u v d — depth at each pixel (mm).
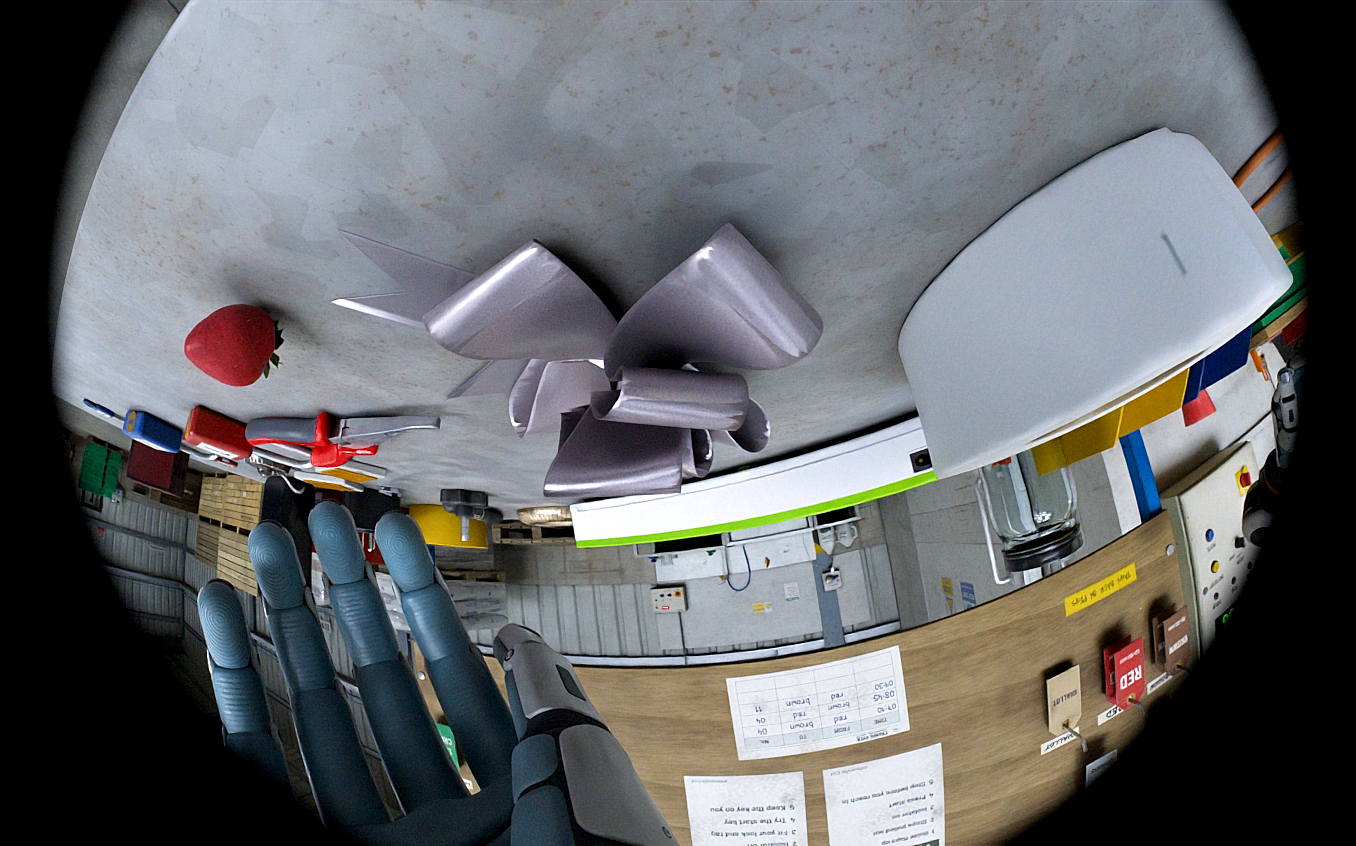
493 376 138
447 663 80
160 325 84
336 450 180
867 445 266
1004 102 63
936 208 90
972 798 222
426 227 78
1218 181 52
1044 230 82
